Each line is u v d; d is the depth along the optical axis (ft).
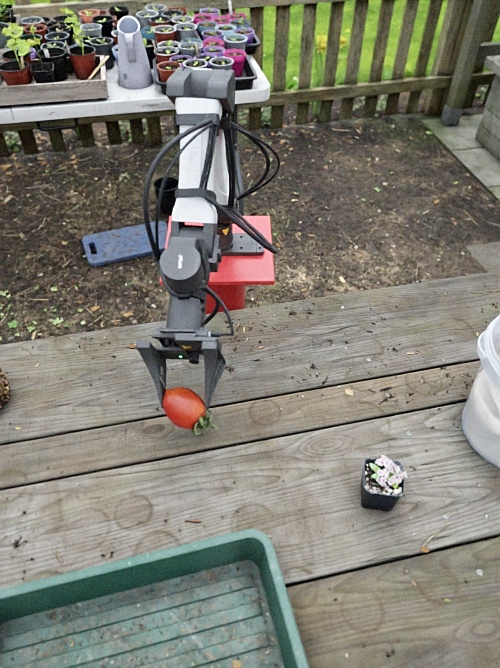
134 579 2.300
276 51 9.911
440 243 8.473
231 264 3.804
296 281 7.807
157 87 6.501
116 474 2.722
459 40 10.649
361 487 2.638
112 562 2.245
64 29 7.198
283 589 2.178
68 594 2.244
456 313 3.563
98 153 10.302
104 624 2.234
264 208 9.094
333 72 10.459
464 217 8.980
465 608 2.306
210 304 4.122
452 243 8.493
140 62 6.298
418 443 2.870
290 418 2.970
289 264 8.070
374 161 10.228
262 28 9.569
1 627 2.229
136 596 2.319
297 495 2.656
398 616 2.281
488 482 2.717
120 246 8.178
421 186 9.642
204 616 2.260
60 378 3.137
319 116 11.076
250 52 7.256
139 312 7.321
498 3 10.311
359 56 10.369
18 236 8.457
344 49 14.241
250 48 7.213
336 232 8.649
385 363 3.255
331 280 7.835
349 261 8.137
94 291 7.601
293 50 14.057
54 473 2.722
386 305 3.608
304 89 10.506
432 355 3.304
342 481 2.711
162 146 10.520
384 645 2.205
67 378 3.145
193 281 2.522
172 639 2.204
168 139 10.713
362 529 2.541
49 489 2.661
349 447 2.848
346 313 3.550
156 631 2.218
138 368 3.204
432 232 8.677
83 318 7.230
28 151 10.032
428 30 10.357
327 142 10.734
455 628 2.252
